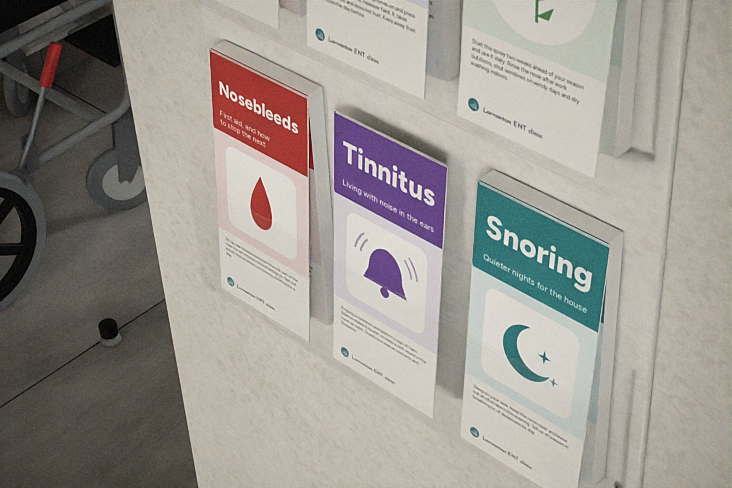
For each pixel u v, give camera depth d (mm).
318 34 921
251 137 1060
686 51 776
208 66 1108
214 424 1411
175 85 1155
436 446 1146
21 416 2524
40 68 3345
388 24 872
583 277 882
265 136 1047
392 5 863
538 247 898
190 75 1132
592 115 790
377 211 993
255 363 1290
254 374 1302
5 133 3208
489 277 941
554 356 929
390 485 1228
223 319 1292
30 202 2674
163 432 2477
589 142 799
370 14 880
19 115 3219
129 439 2468
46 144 3167
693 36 768
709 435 913
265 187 1073
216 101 1072
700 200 821
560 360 926
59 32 3354
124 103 2809
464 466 1132
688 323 877
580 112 795
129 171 2903
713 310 857
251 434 1365
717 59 764
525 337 941
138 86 1196
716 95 776
